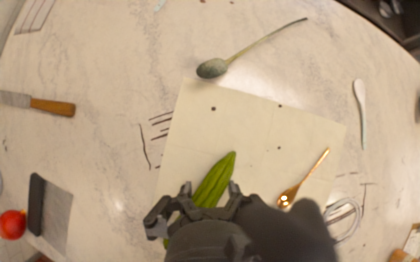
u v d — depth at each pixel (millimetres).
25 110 260
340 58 279
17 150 259
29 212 244
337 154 277
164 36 270
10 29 262
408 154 285
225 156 256
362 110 270
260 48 274
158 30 269
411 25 935
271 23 275
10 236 194
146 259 267
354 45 280
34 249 465
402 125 284
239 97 272
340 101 278
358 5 991
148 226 156
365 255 281
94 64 266
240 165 272
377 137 281
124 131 267
